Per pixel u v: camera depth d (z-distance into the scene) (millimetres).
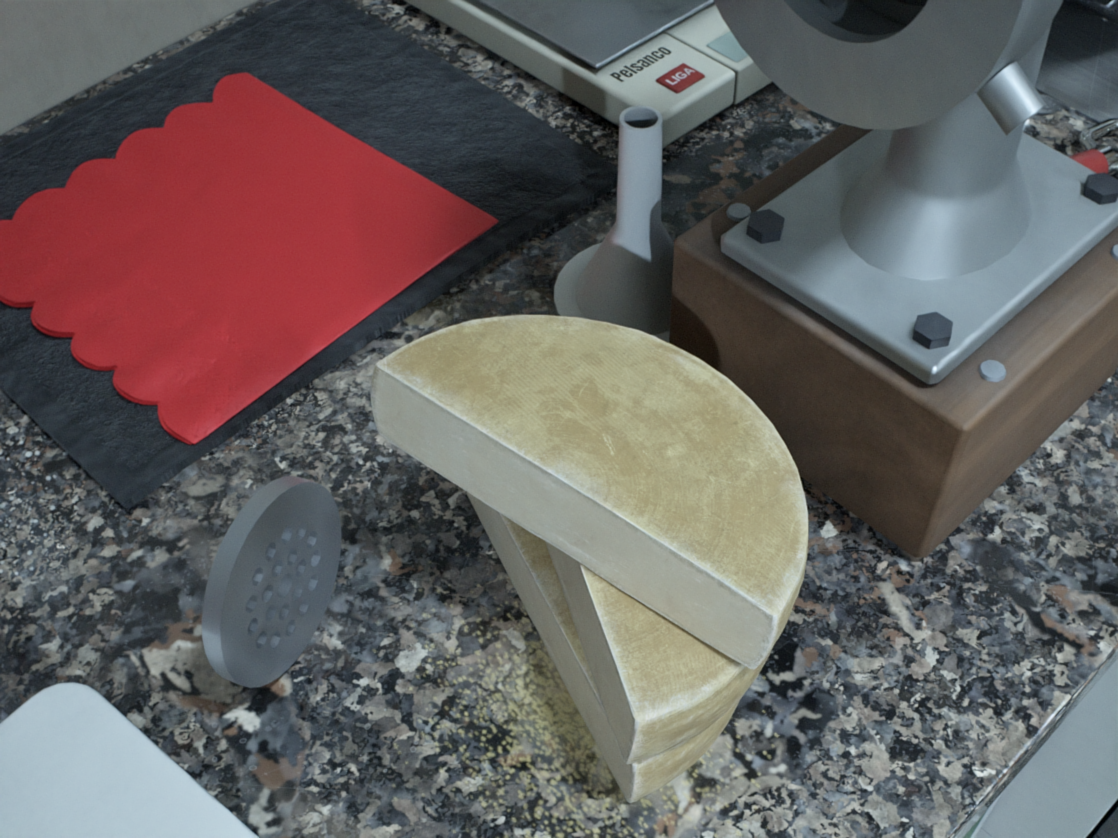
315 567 391
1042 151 422
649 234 450
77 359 457
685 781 384
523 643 408
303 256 488
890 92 284
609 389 352
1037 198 409
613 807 379
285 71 557
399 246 493
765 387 423
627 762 352
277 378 455
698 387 359
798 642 411
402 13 590
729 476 343
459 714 393
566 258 502
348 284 481
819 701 400
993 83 271
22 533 424
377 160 521
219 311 471
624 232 451
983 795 385
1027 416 411
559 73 544
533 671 402
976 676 407
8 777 364
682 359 364
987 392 375
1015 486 448
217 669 362
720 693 346
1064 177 415
